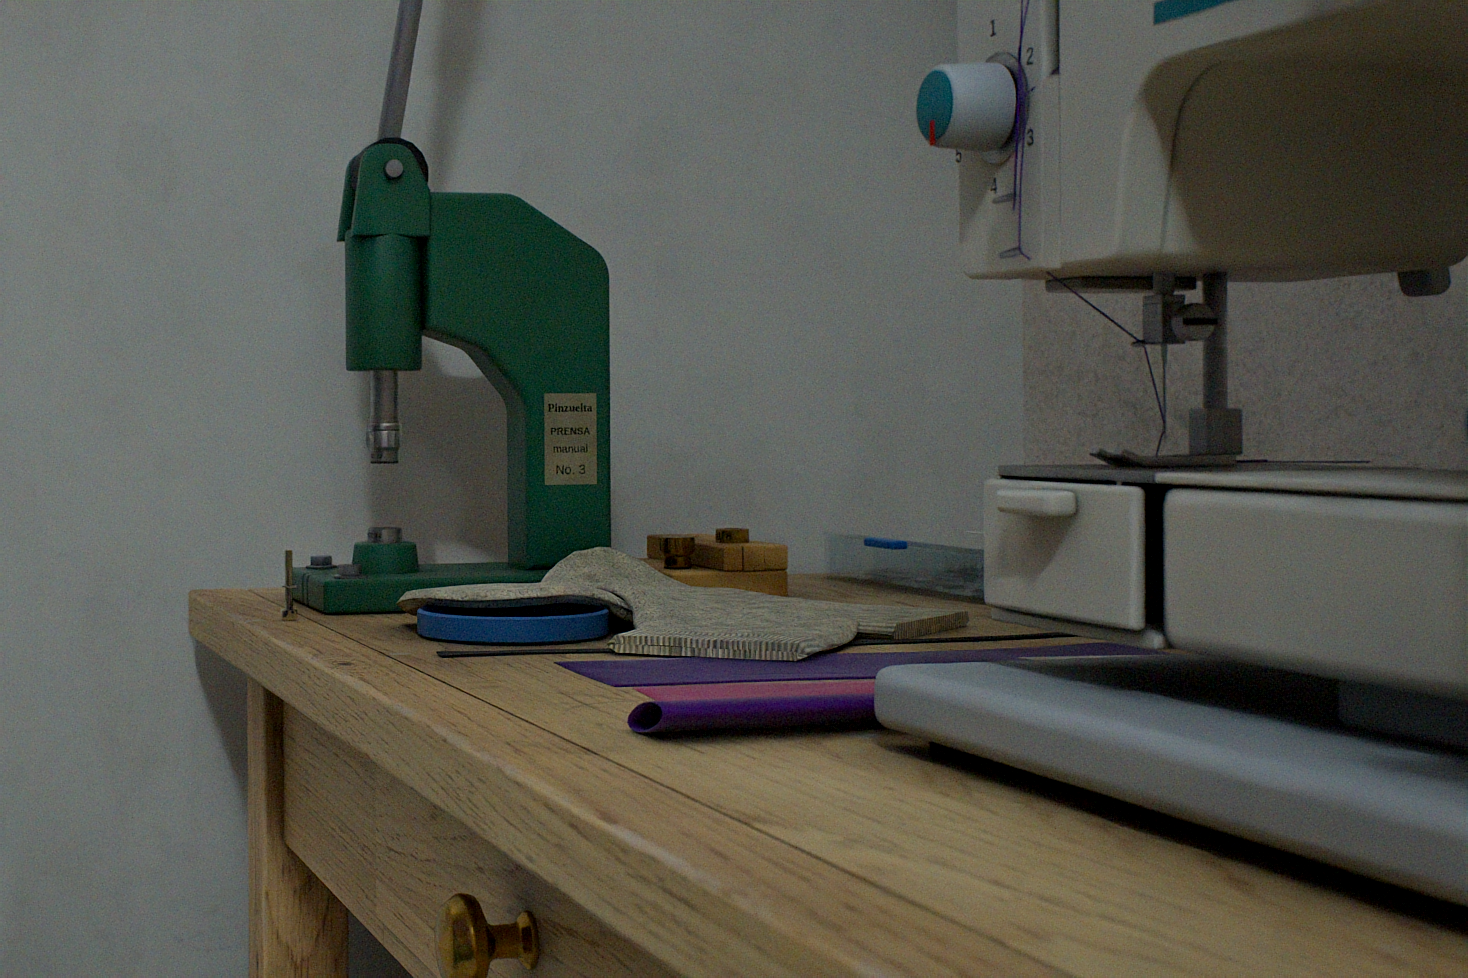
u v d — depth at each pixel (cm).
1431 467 104.5
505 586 99.6
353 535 130.8
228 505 129.0
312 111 130.2
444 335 112.9
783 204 137.6
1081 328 134.7
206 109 128.7
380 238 111.7
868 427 139.0
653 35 135.5
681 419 135.9
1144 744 50.8
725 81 136.7
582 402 114.2
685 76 136.0
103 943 127.2
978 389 140.9
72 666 126.8
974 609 109.1
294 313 130.0
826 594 118.5
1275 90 55.8
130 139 127.6
